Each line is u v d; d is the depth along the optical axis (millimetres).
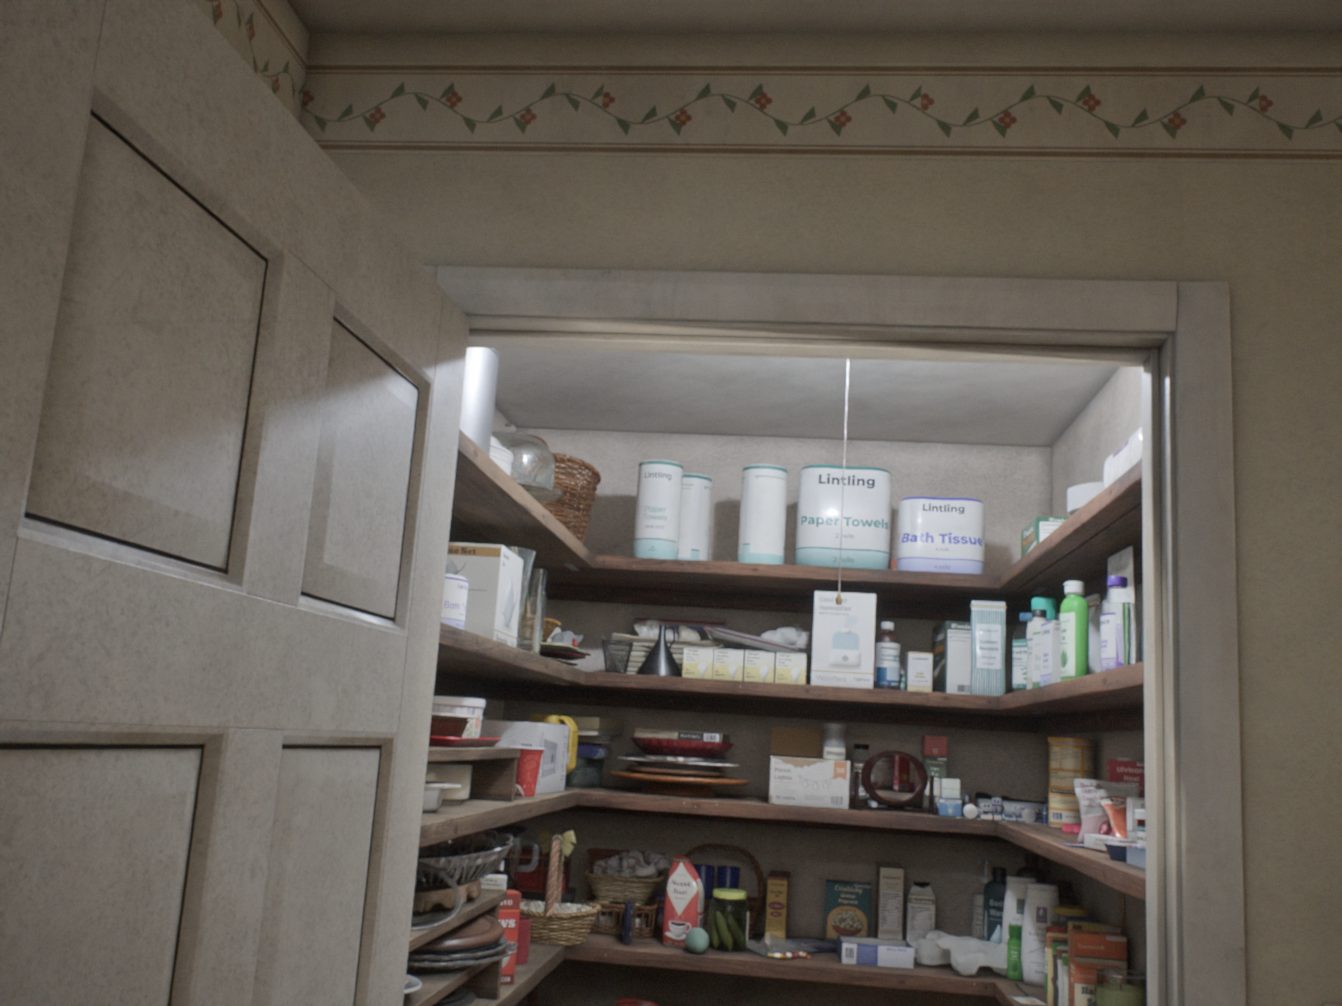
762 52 1627
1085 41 1582
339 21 1671
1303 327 1482
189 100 908
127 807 867
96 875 833
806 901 3518
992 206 1552
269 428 1052
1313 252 1498
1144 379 1554
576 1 1590
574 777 3405
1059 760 2944
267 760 1070
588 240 1601
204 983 976
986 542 3661
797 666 3205
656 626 3564
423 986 2022
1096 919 2827
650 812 3574
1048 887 3001
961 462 3715
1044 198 1547
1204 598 1421
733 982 3496
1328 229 1501
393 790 1374
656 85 1633
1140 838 2143
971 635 3201
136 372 858
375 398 1290
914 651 3621
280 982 1117
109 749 859
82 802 815
